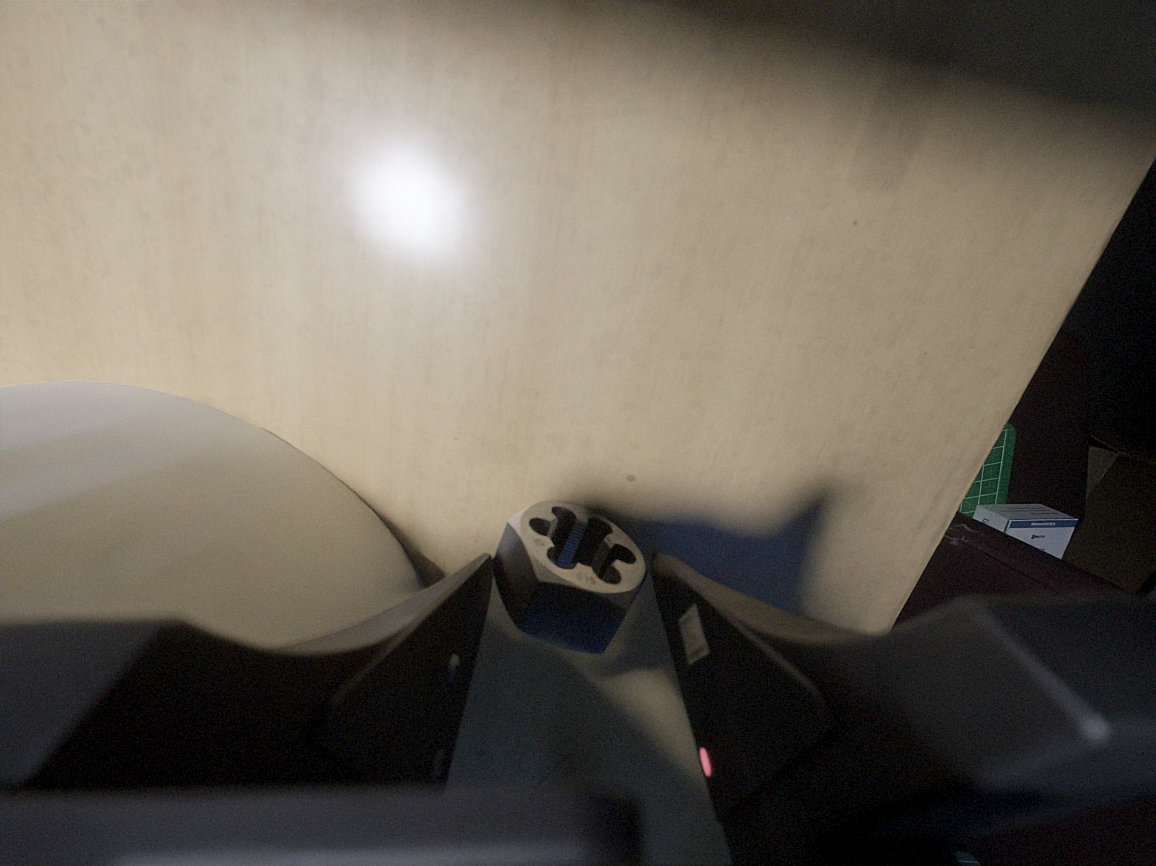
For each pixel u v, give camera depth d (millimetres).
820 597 175
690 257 132
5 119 120
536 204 127
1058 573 219
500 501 160
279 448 147
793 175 125
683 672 108
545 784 213
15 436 98
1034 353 142
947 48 115
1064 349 491
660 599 129
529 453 154
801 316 138
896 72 117
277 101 119
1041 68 116
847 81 117
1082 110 120
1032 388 502
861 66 116
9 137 121
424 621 80
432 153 123
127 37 114
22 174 124
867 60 116
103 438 110
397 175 125
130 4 112
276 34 114
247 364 143
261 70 116
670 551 168
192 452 122
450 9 112
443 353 142
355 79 117
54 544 82
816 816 54
